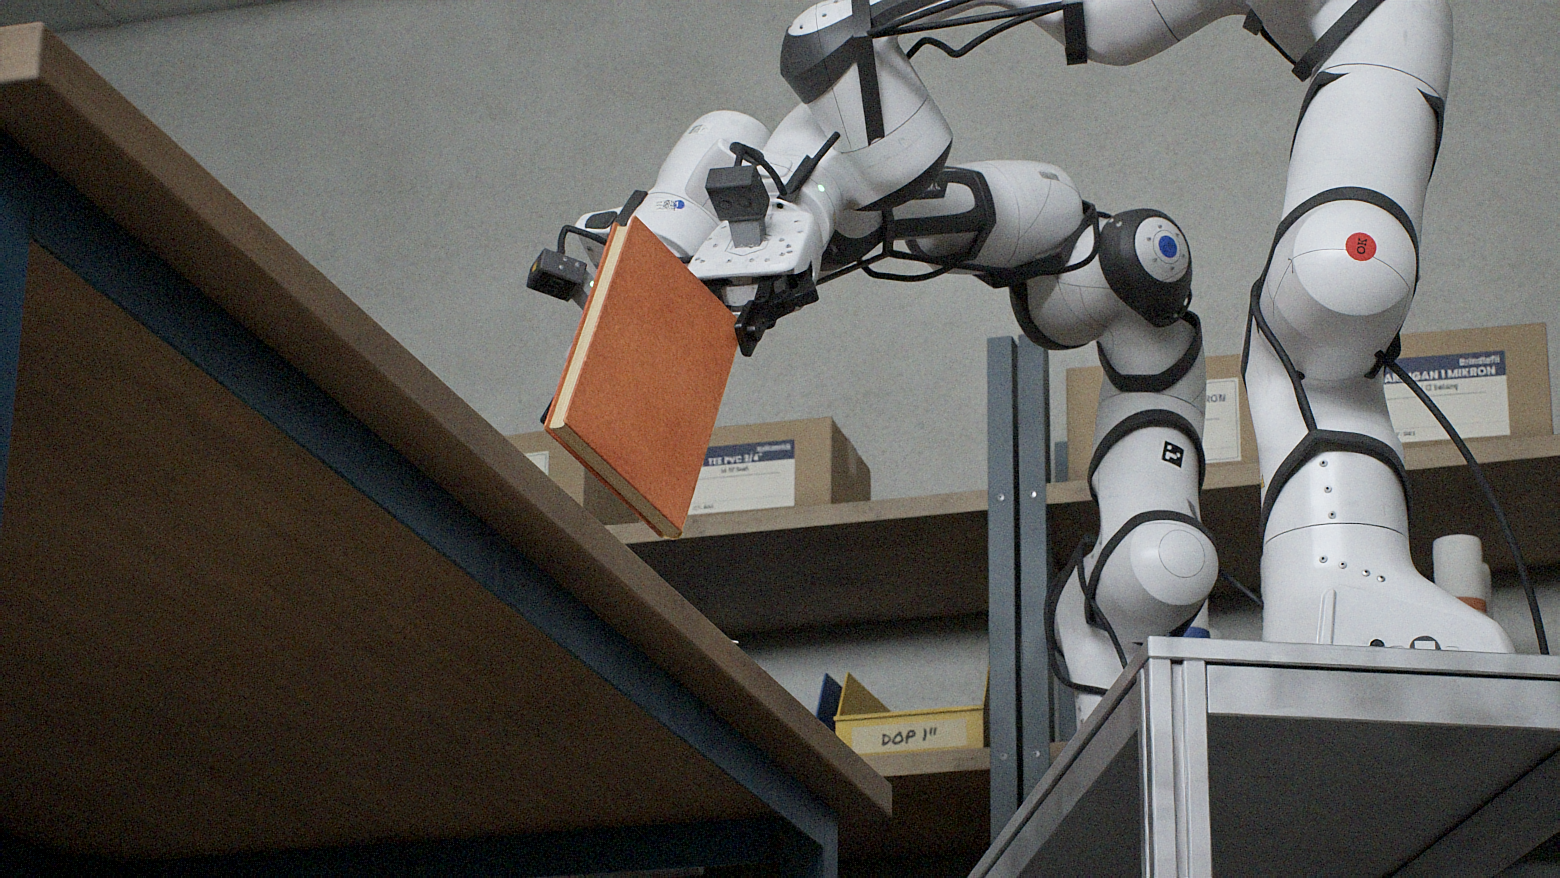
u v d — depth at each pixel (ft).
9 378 4.721
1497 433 13.336
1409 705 7.010
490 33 17.025
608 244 8.133
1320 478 7.680
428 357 16.478
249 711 7.781
